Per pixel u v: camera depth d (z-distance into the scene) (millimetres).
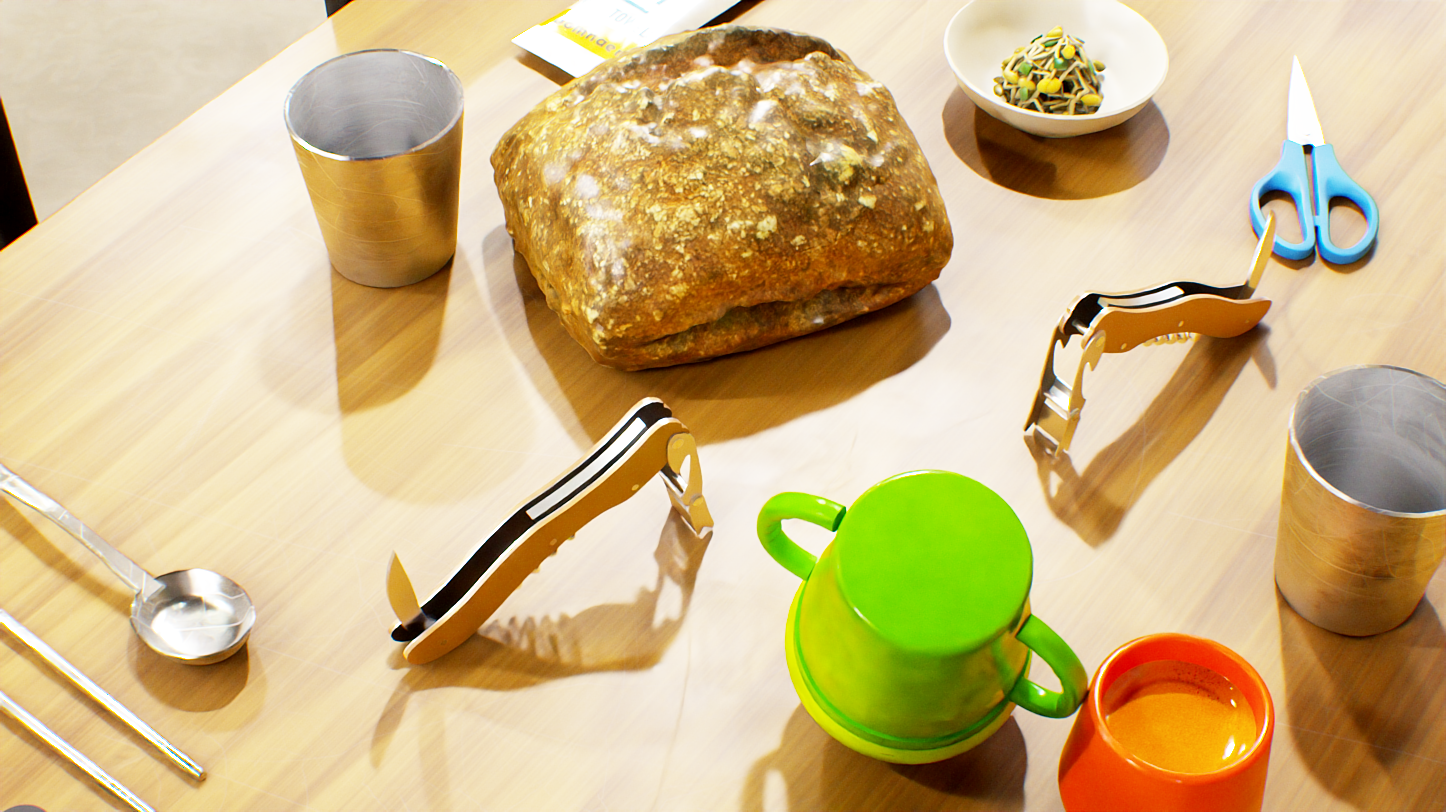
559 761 722
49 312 876
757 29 864
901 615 644
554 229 835
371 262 870
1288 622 760
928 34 1004
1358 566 721
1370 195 924
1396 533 702
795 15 1014
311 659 752
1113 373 848
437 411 835
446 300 879
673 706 737
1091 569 778
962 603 646
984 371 849
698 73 831
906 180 843
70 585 775
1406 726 728
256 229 910
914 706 670
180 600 768
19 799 709
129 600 770
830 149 829
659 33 986
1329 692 738
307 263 895
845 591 648
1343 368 741
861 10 1017
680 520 796
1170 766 661
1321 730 727
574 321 832
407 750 725
